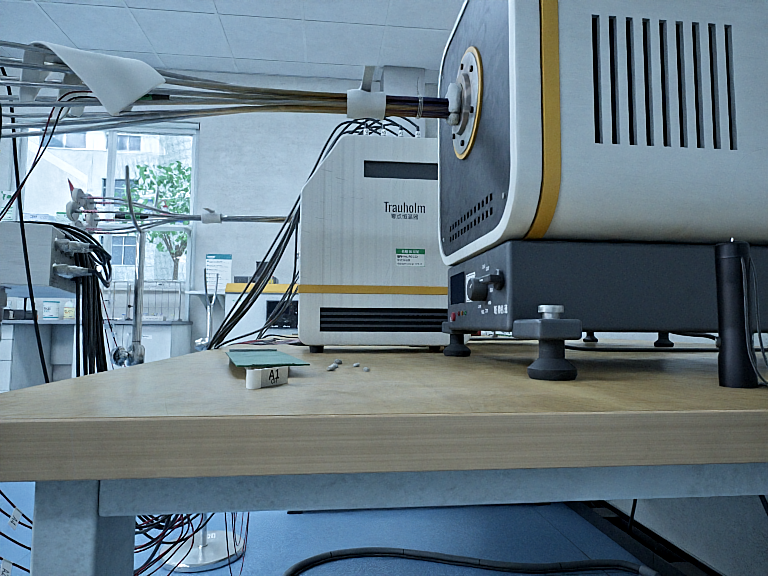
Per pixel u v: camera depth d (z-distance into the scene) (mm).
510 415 273
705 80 493
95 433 249
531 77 472
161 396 325
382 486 311
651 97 488
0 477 243
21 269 888
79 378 429
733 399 326
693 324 513
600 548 1918
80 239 1071
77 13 3609
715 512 1577
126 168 1149
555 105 471
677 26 501
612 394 347
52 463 246
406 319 857
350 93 603
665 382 424
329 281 848
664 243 537
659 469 331
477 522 2165
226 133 4404
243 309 1014
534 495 321
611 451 277
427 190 878
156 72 561
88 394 332
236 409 276
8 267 881
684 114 492
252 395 332
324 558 1796
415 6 3508
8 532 2033
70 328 4098
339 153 866
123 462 250
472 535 2030
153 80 554
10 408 275
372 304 853
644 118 483
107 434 250
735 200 494
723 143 490
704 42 496
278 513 2255
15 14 3625
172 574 1700
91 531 292
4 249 881
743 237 526
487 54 559
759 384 400
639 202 485
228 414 261
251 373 365
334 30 3799
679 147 485
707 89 493
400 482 313
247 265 4339
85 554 290
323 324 842
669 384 409
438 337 861
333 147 868
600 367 577
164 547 1842
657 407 292
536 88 471
